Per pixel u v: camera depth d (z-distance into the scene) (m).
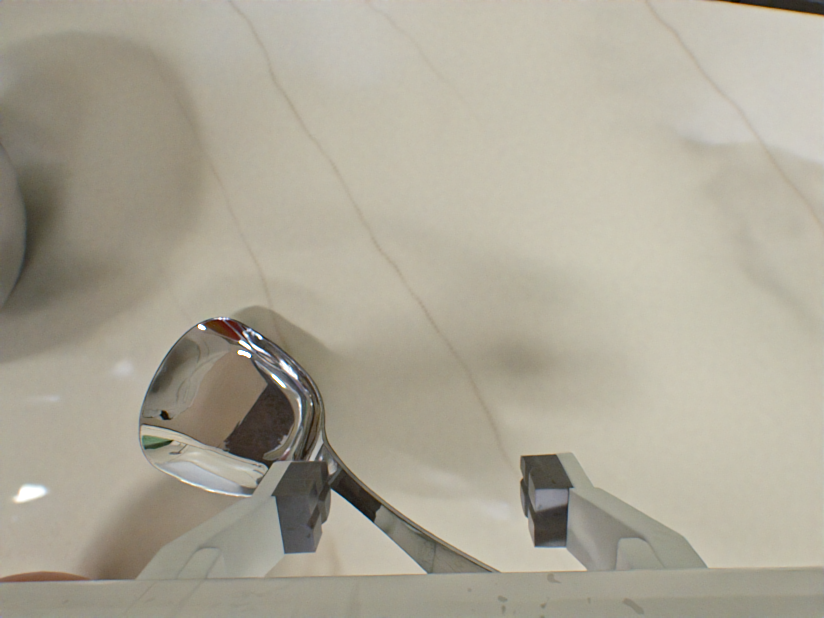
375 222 0.152
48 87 0.171
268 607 0.059
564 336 0.140
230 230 0.155
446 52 0.160
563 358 0.139
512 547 0.132
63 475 0.146
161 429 0.138
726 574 0.062
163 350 0.150
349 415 0.142
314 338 0.147
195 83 0.166
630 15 0.157
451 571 0.095
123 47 0.171
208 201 0.158
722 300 0.138
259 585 0.064
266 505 0.095
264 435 0.140
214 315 0.151
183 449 0.139
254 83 0.164
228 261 0.154
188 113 0.164
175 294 0.153
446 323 0.144
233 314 0.150
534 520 0.100
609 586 0.060
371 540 0.135
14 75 0.173
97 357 0.152
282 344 0.147
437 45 0.161
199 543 0.082
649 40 0.155
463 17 0.162
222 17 0.170
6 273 0.130
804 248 0.139
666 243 0.143
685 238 0.143
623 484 0.132
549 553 0.131
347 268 0.150
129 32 0.172
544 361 0.140
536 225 0.147
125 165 0.163
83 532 0.142
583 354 0.139
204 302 0.152
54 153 0.166
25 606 0.061
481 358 0.141
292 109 0.161
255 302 0.150
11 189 0.131
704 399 0.134
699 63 0.152
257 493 0.099
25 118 0.170
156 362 0.150
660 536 0.078
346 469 0.120
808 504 0.127
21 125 0.169
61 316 0.155
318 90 0.162
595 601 0.058
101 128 0.166
